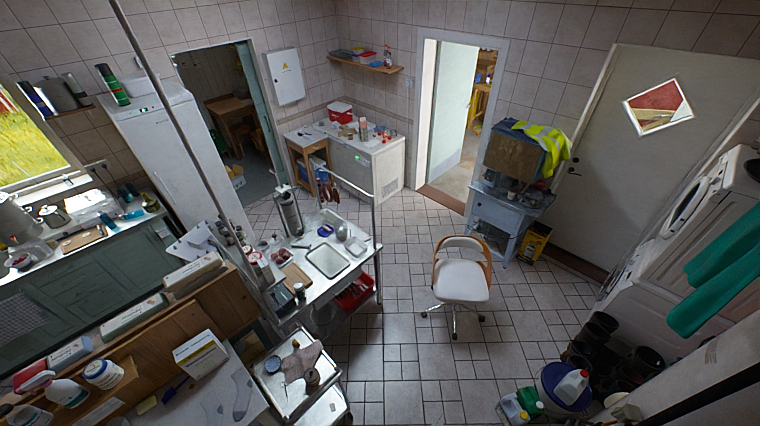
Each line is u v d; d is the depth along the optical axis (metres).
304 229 2.612
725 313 1.897
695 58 1.973
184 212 2.953
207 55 4.714
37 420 1.192
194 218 3.054
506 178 3.140
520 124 2.603
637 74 2.212
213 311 1.761
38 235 2.531
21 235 2.430
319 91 4.171
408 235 3.752
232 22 3.066
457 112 4.194
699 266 1.082
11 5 2.087
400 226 3.879
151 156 2.540
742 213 1.614
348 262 2.317
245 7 3.087
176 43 2.824
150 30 2.653
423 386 2.450
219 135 5.172
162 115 2.464
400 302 3.042
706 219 1.734
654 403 1.436
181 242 2.605
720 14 1.714
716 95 1.988
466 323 2.848
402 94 3.697
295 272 2.224
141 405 1.585
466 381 2.467
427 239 3.689
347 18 3.722
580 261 3.243
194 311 1.611
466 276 2.586
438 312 2.947
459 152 4.816
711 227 1.740
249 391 1.639
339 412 2.178
